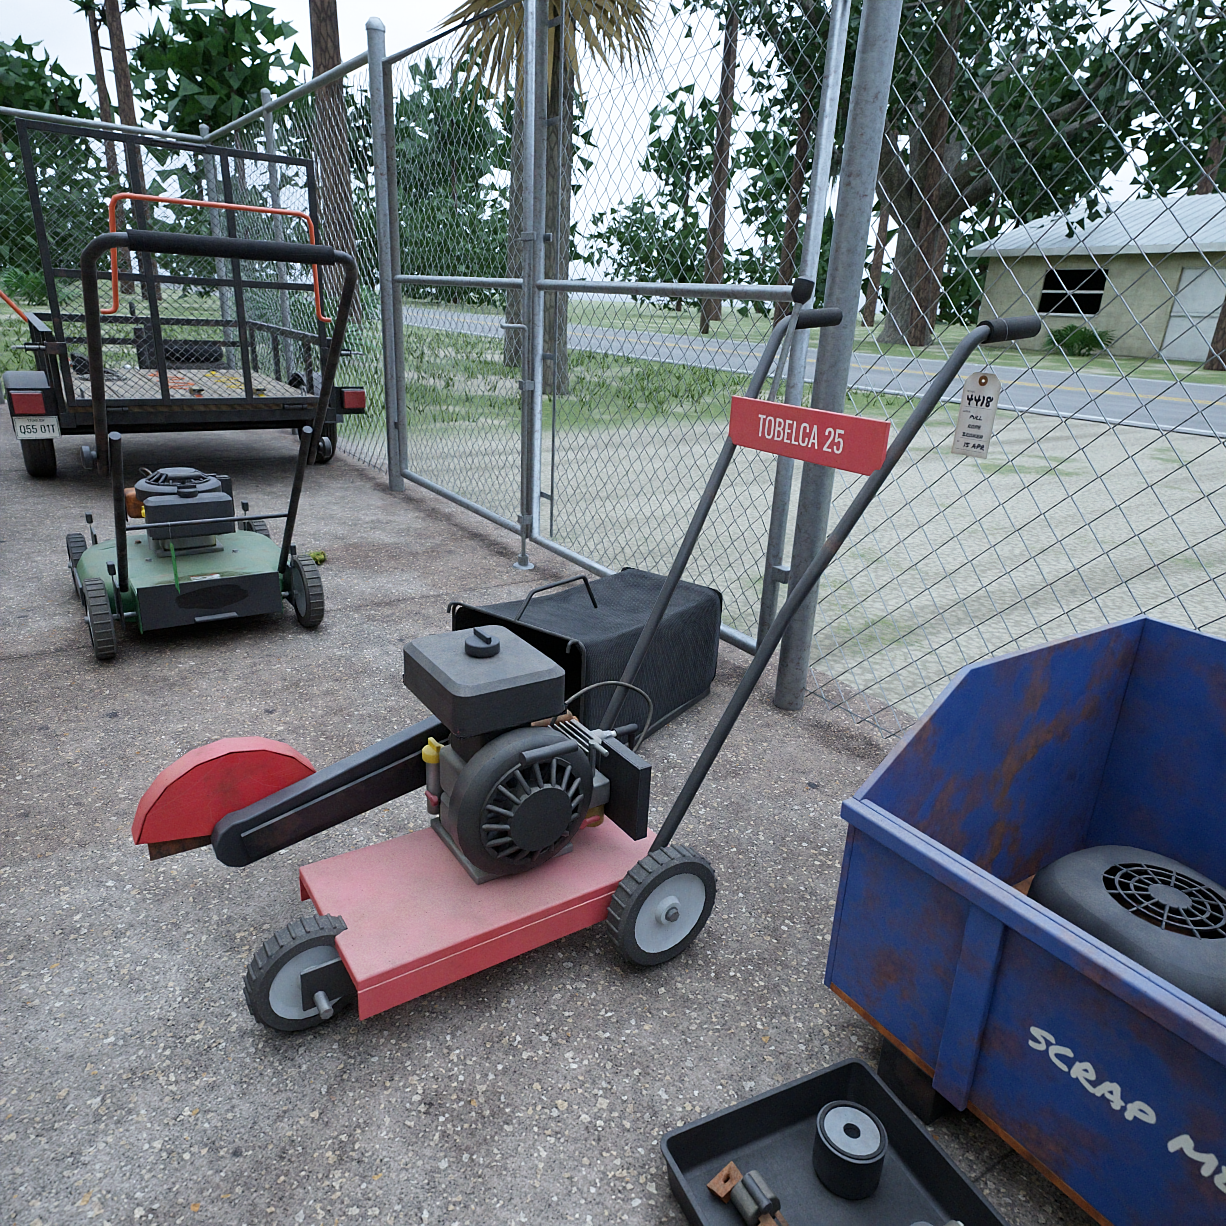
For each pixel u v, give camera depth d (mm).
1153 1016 798
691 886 1297
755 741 1974
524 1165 998
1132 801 1415
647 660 1885
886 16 1647
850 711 2000
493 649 1228
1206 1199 808
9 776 1707
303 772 1309
